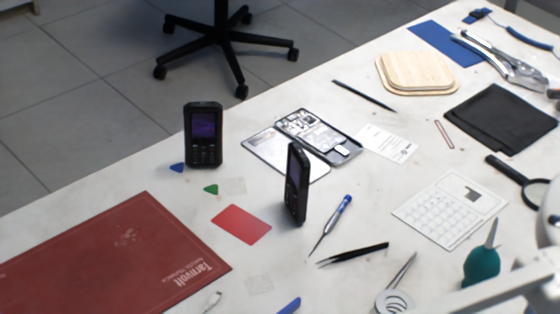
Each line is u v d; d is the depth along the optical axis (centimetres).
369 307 113.3
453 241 123.9
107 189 129.5
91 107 279.1
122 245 119.7
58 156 258.2
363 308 113.1
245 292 114.3
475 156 140.5
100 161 257.3
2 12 317.9
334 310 112.6
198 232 123.0
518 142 142.9
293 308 111.0
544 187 135.0
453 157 140.0
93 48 307.8
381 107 150.3
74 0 335.3
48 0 334.2
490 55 163.0
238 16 310.9
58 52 304.6
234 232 123.3
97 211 125.5
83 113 276.2
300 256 120.2
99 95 284.7
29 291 112.1
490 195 132.5
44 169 253.1
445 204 130.2
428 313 52.1
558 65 164.5
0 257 117.2
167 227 123.0
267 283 115.8
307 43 318.1
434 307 52.4
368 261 120.1
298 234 123.7
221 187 131.1
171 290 113.5
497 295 53.0
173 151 137.6
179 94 287.5
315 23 330.3
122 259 117.6
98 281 114.1
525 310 108.9
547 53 167.9
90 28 318.9
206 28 300.6
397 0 348.6
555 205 60.3
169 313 110.8
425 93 153.7
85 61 300.7
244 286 115.2
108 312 110.0
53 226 122.5
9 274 114.3
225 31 296.5
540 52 168.1
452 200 131.1
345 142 141.3
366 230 125.1
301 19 332.2
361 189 132.4
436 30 172.5
